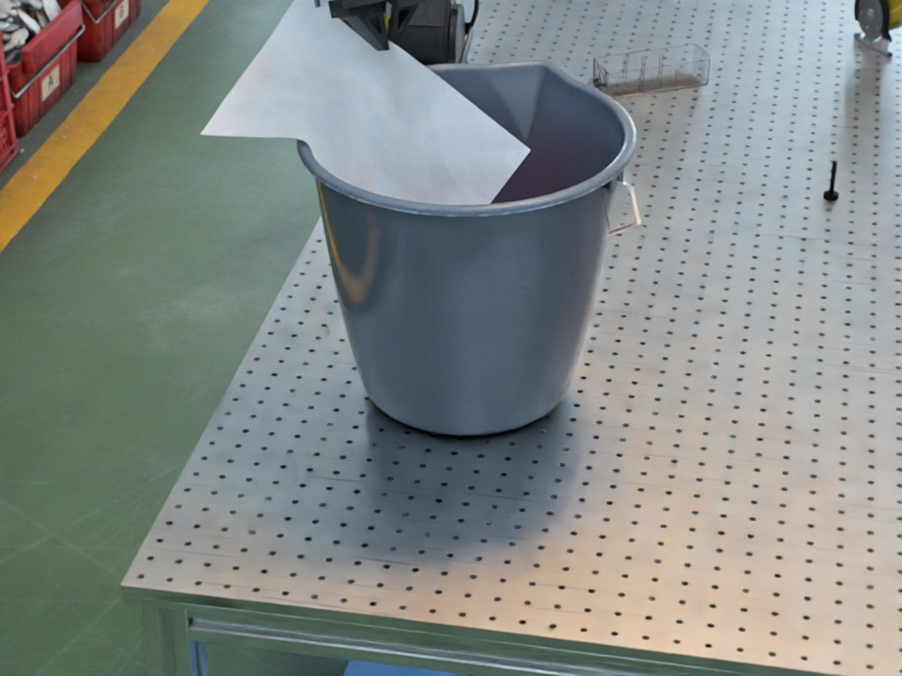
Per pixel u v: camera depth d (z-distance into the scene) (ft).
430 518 5.584
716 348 6.364
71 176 13.064
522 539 5.482
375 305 5.653
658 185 7.387
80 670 8.777
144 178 13.037
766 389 6.148
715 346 6.374
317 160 5.664
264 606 5.262
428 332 5.614
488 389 5.751
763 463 5.798
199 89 14.290
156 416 10.548
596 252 5.695
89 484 10.008
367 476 5.751
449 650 5.302
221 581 5.330
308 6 6.040
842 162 7.540
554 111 6.078
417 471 5.771
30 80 13.492
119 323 11.401
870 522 5.545
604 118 5.898
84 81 14.413
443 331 5.599
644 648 5.079
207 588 5.304
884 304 6.602
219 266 11.988
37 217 12.556
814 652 5.065
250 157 13.309
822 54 8.449
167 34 15.185
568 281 5.624
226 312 11.504
